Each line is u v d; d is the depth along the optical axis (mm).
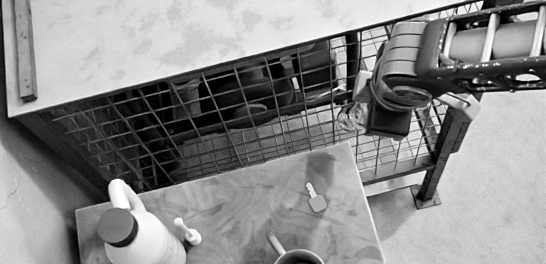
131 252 832
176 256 929
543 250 1688
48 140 977
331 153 1031
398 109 699
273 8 882
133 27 896
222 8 892
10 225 865
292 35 861
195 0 902
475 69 528
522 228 1718
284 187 1017
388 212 1777
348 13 865
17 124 974
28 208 937
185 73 861
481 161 1805
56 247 1005
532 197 1748
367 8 864
